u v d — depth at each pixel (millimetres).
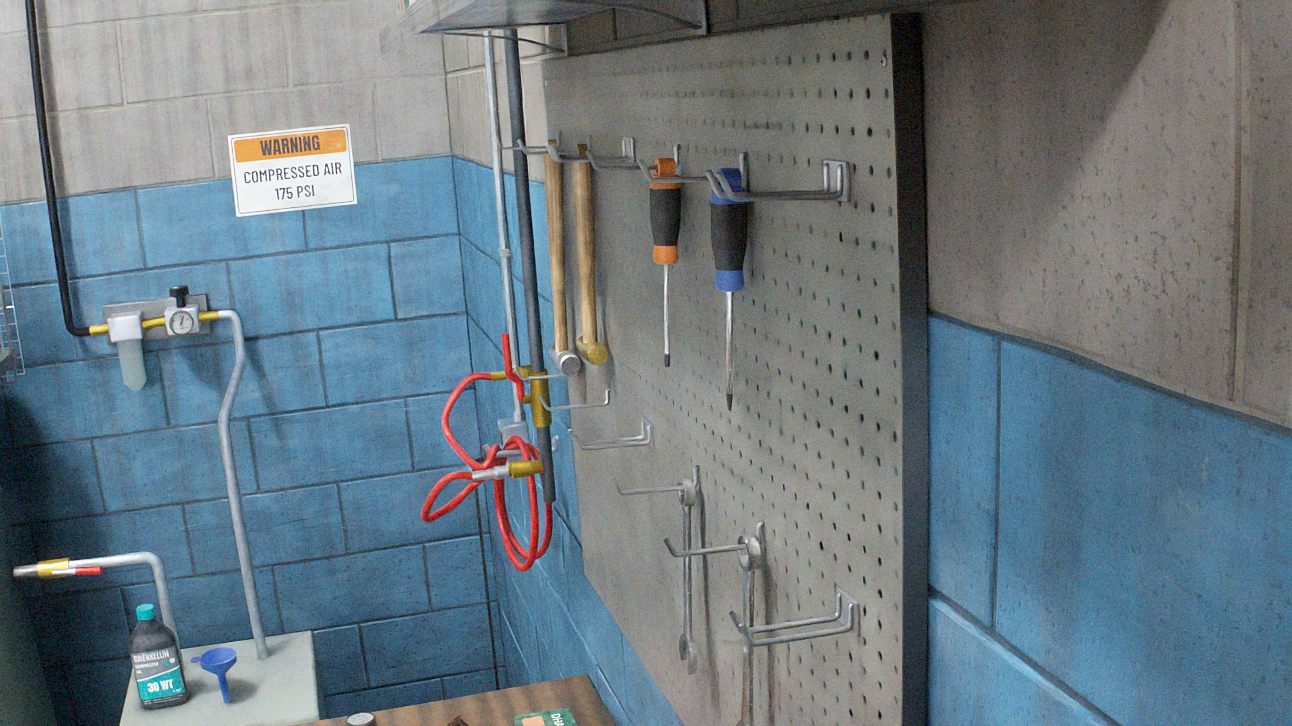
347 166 2919
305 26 2825
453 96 2854
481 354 2910
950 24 709
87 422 2845
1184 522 558
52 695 2939
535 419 1915
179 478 2941
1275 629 501
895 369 792
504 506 2182
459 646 3254
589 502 1793
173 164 2794
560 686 2062
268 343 2946
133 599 2960
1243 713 525
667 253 1174
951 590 797
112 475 2888
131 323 2750
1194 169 523
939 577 812
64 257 2756
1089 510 635
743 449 1102
